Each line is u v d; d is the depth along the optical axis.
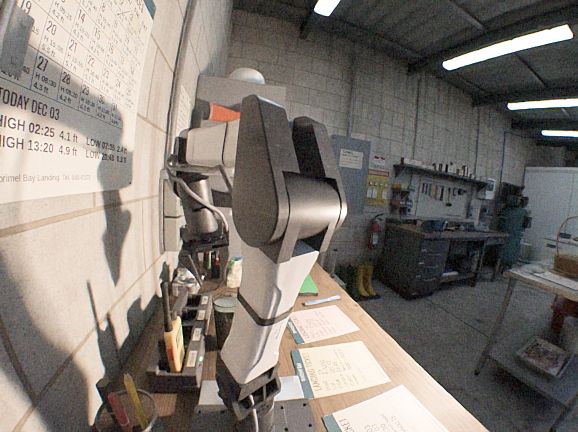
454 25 1.612
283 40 2.100
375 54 2.434
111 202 0.343
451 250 3.393
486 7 1.240
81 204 0.257
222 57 1.596
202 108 0.940
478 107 3.134
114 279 0.353
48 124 0.172
